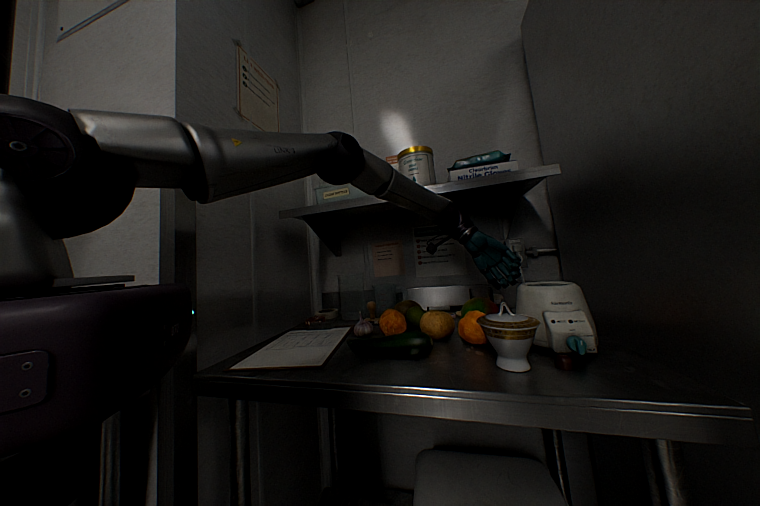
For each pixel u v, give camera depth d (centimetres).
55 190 17.5
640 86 43.0
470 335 51.4
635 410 30.1
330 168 41.8
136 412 54.9
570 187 69.0
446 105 99.9
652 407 29.6
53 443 62.7
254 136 30.4
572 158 66.4
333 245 104.2
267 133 32.6
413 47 106.2
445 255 95.2
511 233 89.1
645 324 48.2
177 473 50.8
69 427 12.7
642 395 31.0
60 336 12.8
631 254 49.6
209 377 49.7
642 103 43.1
